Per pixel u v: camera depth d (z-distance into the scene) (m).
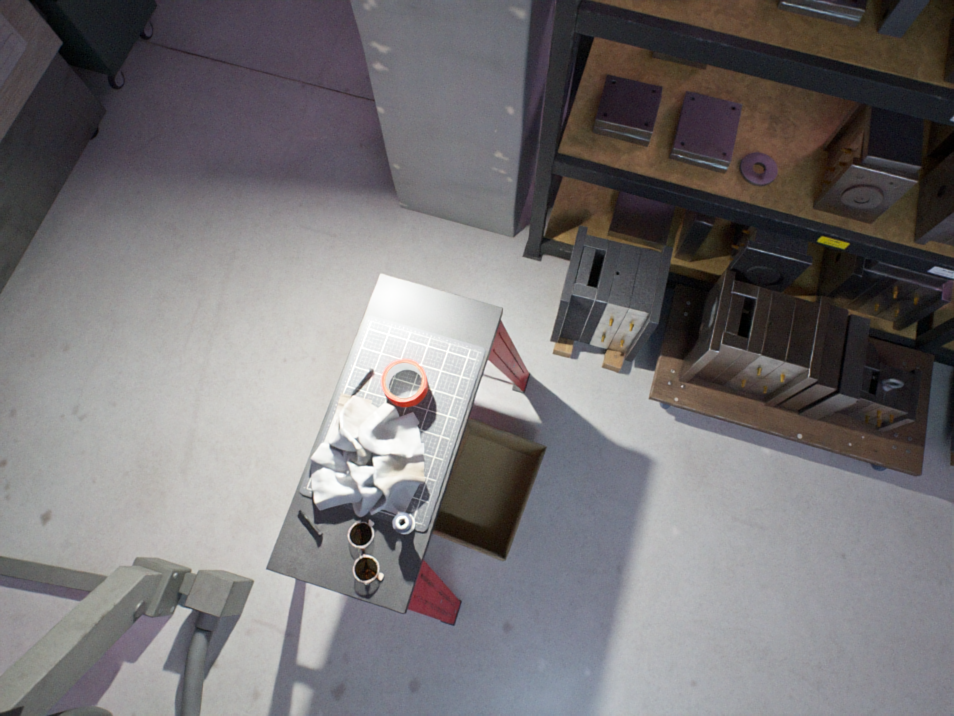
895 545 2.011
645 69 1.839
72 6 2.105
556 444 2.095
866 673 1.902
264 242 2.299
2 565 1.935
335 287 2.250
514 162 1.884
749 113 1.798
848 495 2.056
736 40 1.250
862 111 1.598
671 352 2.031
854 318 1.806
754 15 1.268
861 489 2.062
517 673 1.894
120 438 2.087
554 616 1.941
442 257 2.288
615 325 1.945
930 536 2.020
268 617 1.932
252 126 2.442
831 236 1.695
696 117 1.740
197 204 2.342
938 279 1.855
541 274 2.272
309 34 2.573
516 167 1.904
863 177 1.550
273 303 2.230
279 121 2.450
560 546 2.002
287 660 1.898
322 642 1.914
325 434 1.486
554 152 1.706
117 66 2.379
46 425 2.097
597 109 1.797
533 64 1.613
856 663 1.910
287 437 2.093
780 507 2.043
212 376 2.151
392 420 1.484
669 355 2.028
